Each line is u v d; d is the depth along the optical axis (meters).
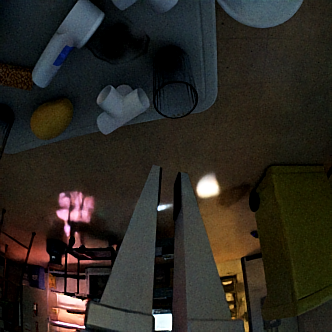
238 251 4.547
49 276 5.225
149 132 1.639
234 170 2.108
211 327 0.088
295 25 1.010
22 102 0.408
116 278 0.099
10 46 0.301
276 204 1.944
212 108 1.507
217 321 0.091
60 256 3.339
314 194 1.974
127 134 1.634
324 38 1.043
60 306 4.490
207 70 0.410
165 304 4.279
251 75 1.305
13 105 0.407
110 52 0.362
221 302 0.104
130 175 2.035
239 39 1.112
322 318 2.918
